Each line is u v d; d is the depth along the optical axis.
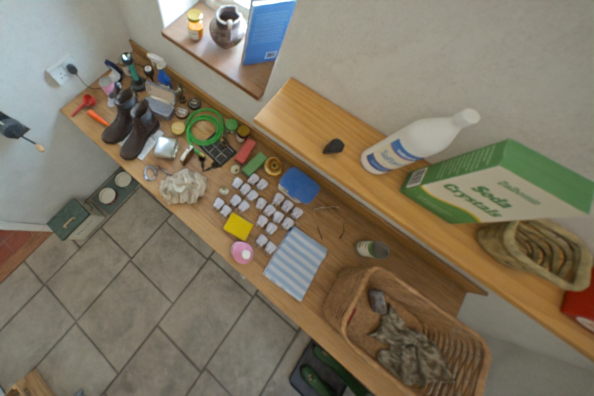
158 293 1.701
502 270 0.508
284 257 0.939
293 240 0.959
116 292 1.704
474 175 0.407
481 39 0.367
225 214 0.968
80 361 1.563
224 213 0.967
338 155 0.601
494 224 0.516
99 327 1.629
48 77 1.043
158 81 1.160
